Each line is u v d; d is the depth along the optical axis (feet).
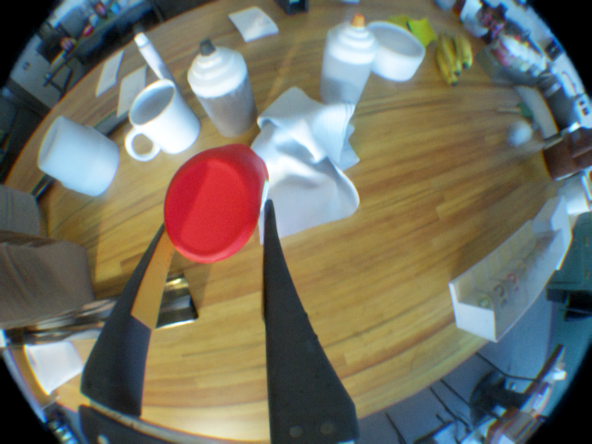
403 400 3.861
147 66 1.161
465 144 1.044
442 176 1.015
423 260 0.959
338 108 0.820
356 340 0.915
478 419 2.319
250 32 1.144
